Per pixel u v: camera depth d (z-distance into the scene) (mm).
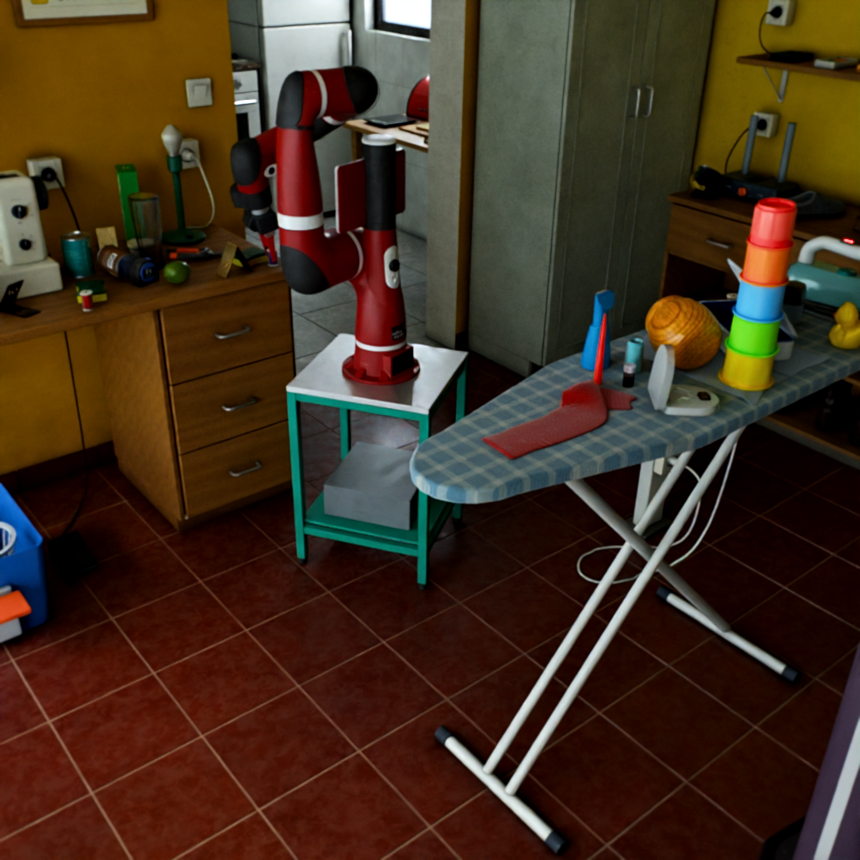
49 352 2909
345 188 2238
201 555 2744
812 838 1486
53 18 2543
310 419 3477
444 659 2388
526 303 3687
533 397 1737
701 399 1714
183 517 2807
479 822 1966
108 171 2808
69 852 1885
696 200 3373
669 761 2117
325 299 4526
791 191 3330
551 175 3385
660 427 1647
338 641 2438
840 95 3282
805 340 1994
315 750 2124
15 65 2540
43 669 2328
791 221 1635
